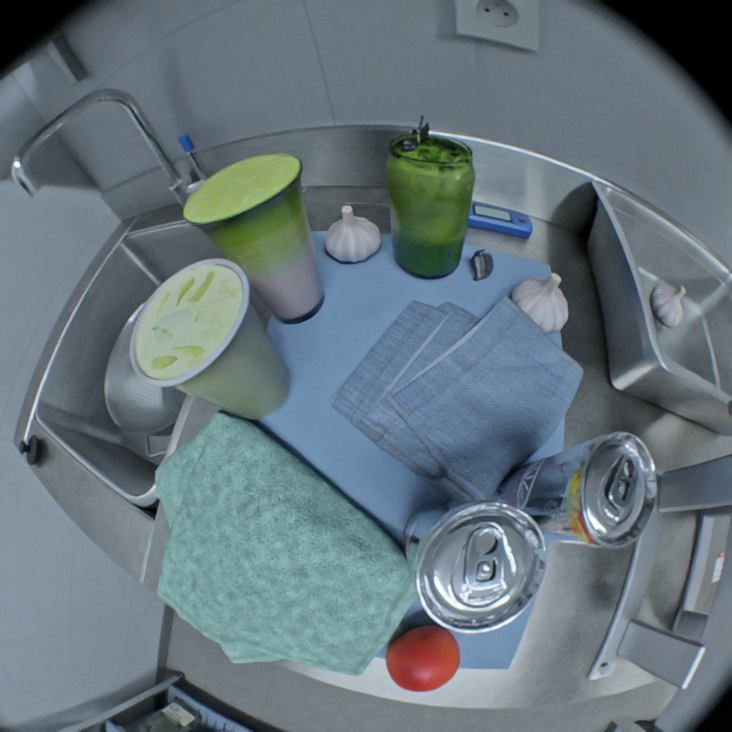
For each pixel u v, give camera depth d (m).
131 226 0.469
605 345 0.234
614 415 0.212
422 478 0.226
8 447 0.359
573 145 0.183
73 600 0.507
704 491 0.106
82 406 0.474
